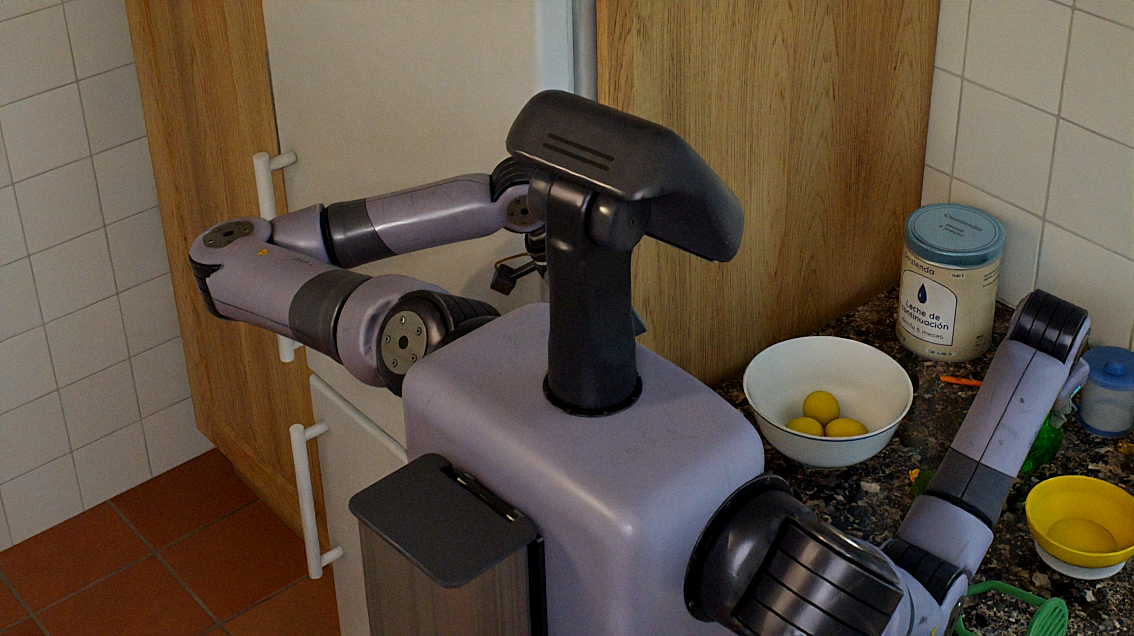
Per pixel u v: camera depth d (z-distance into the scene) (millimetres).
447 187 1743
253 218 1760
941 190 2277
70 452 3205
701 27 1871
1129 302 2088
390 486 1283
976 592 1733
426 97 1960
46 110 2899
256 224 1745
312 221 1737
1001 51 2113
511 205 1727
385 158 2092
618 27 1783
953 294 2088
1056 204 2127
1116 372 1954
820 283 2222
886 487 1932
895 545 1526
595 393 1288
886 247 2296
